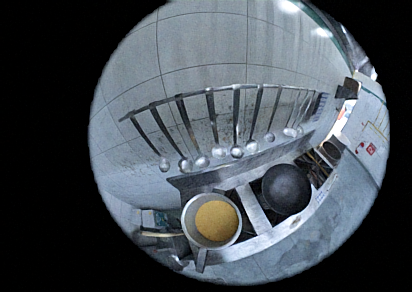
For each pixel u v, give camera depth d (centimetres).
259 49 25.8
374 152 74.8
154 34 9.7
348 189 90.9
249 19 16.5
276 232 36.6
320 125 97.7
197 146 37.4
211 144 46.0
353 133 148.0
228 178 69.5
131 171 32.2
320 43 26.7
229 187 63.9
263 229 39.5
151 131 28.5
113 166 22.7
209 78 27.5
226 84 31.1
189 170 39.7
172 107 27.9
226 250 28.3
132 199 47.3
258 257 49.4
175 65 20.1
